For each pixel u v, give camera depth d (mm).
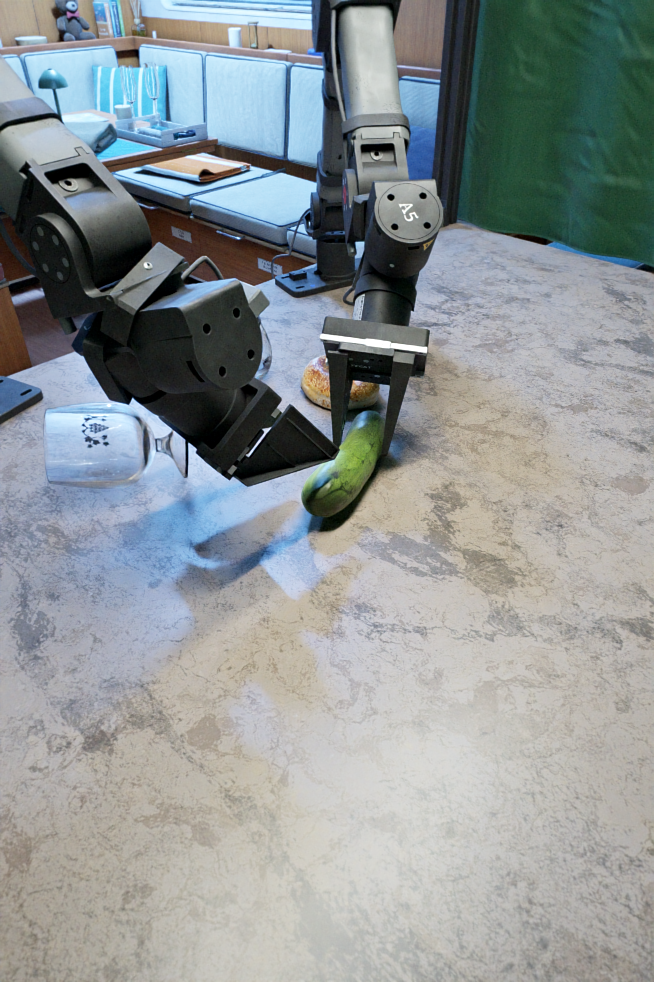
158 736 460
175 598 558
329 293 1052
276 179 3111
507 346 907
